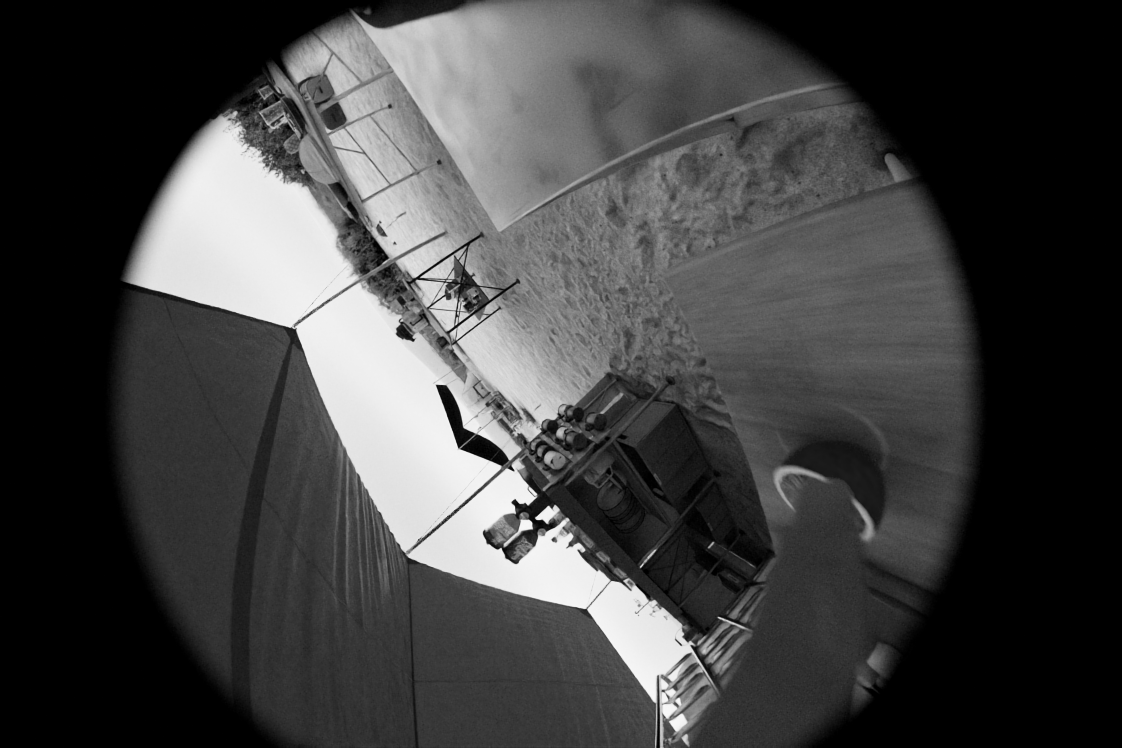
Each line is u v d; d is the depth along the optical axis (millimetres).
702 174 588
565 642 2715
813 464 112
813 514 52
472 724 1260
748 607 855
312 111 620
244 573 678
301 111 618
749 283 123
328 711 645
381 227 6124
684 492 1676
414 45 123
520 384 5834
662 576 2503
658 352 1383
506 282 2363
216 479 728
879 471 92
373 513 2470
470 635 2129
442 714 1270
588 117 110
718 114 70
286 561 939
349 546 1614
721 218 646
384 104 1401
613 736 1520
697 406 1414
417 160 1799
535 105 123
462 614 2388
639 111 91
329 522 1470
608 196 902
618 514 1644
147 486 408
